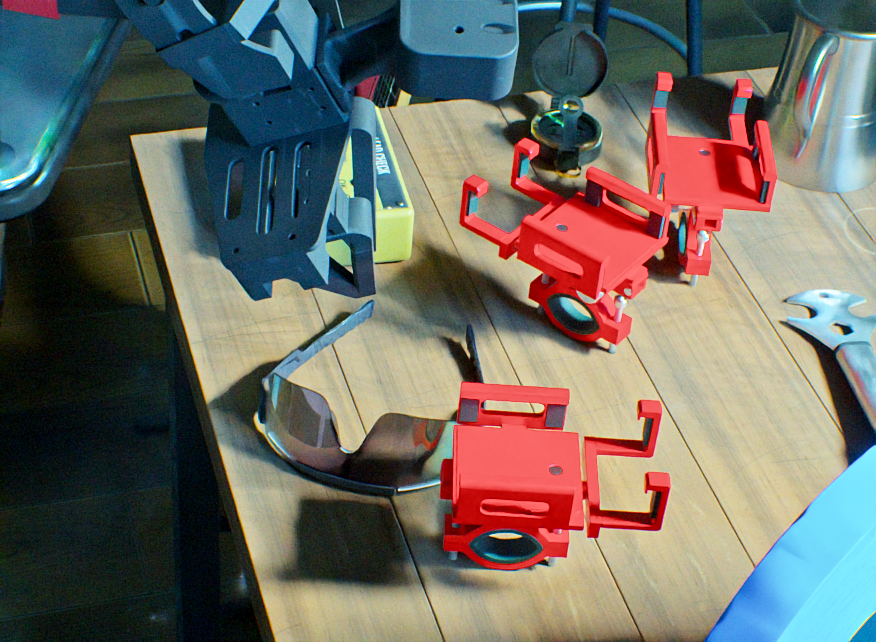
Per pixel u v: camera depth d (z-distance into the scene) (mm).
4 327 2289
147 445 2150
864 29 1342
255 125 736
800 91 1254
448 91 708
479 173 1319
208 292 1193
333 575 1015
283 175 731
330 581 1011
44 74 2211
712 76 1446
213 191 740
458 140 1349
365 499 1062
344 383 1136
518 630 995
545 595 1016
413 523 1050
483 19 704
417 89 707
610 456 1105
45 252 2410
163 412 2195
